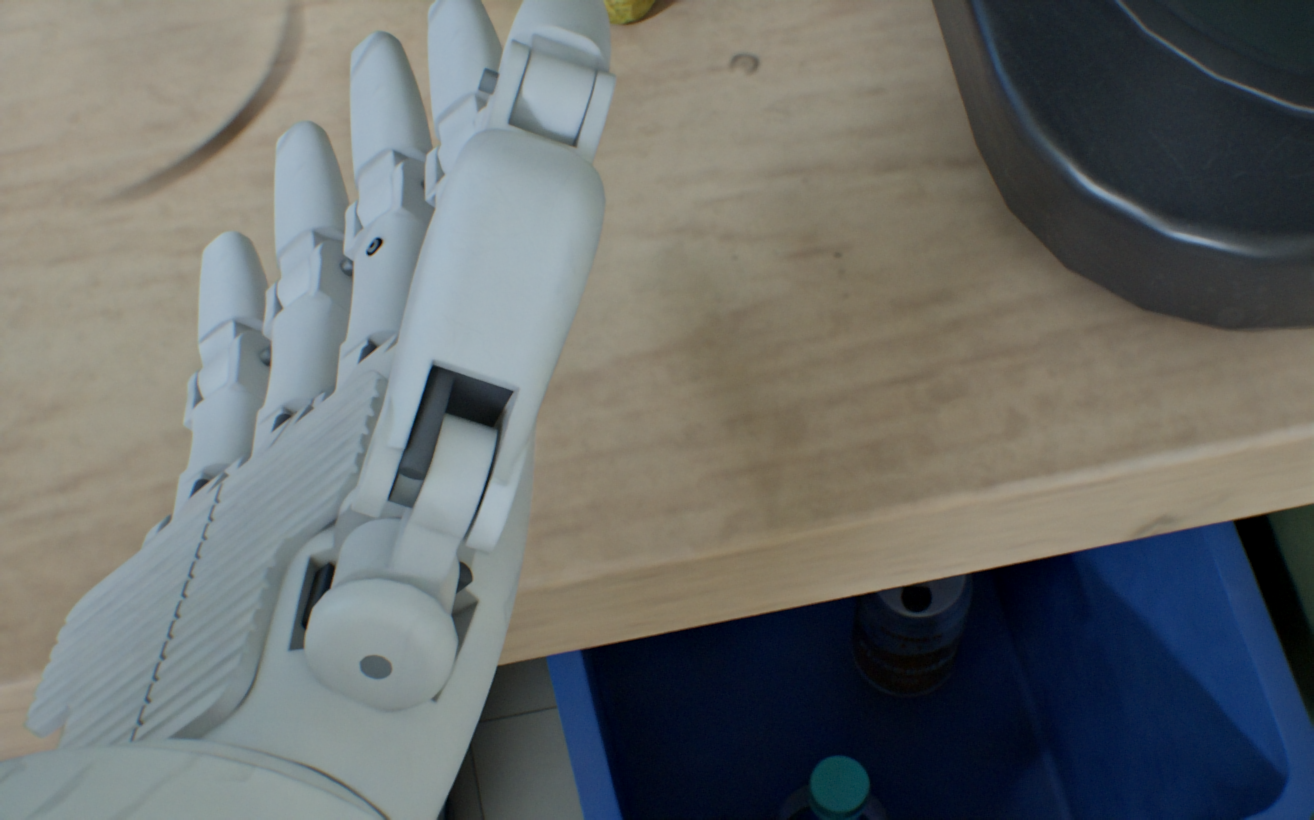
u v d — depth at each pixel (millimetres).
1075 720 1359
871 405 506
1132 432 502
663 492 497
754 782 1414
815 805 1199
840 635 1460
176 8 560
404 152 394
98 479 499
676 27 555
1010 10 507
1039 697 1424
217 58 553
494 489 270
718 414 505
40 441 504
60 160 539
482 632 298
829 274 522
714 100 545
